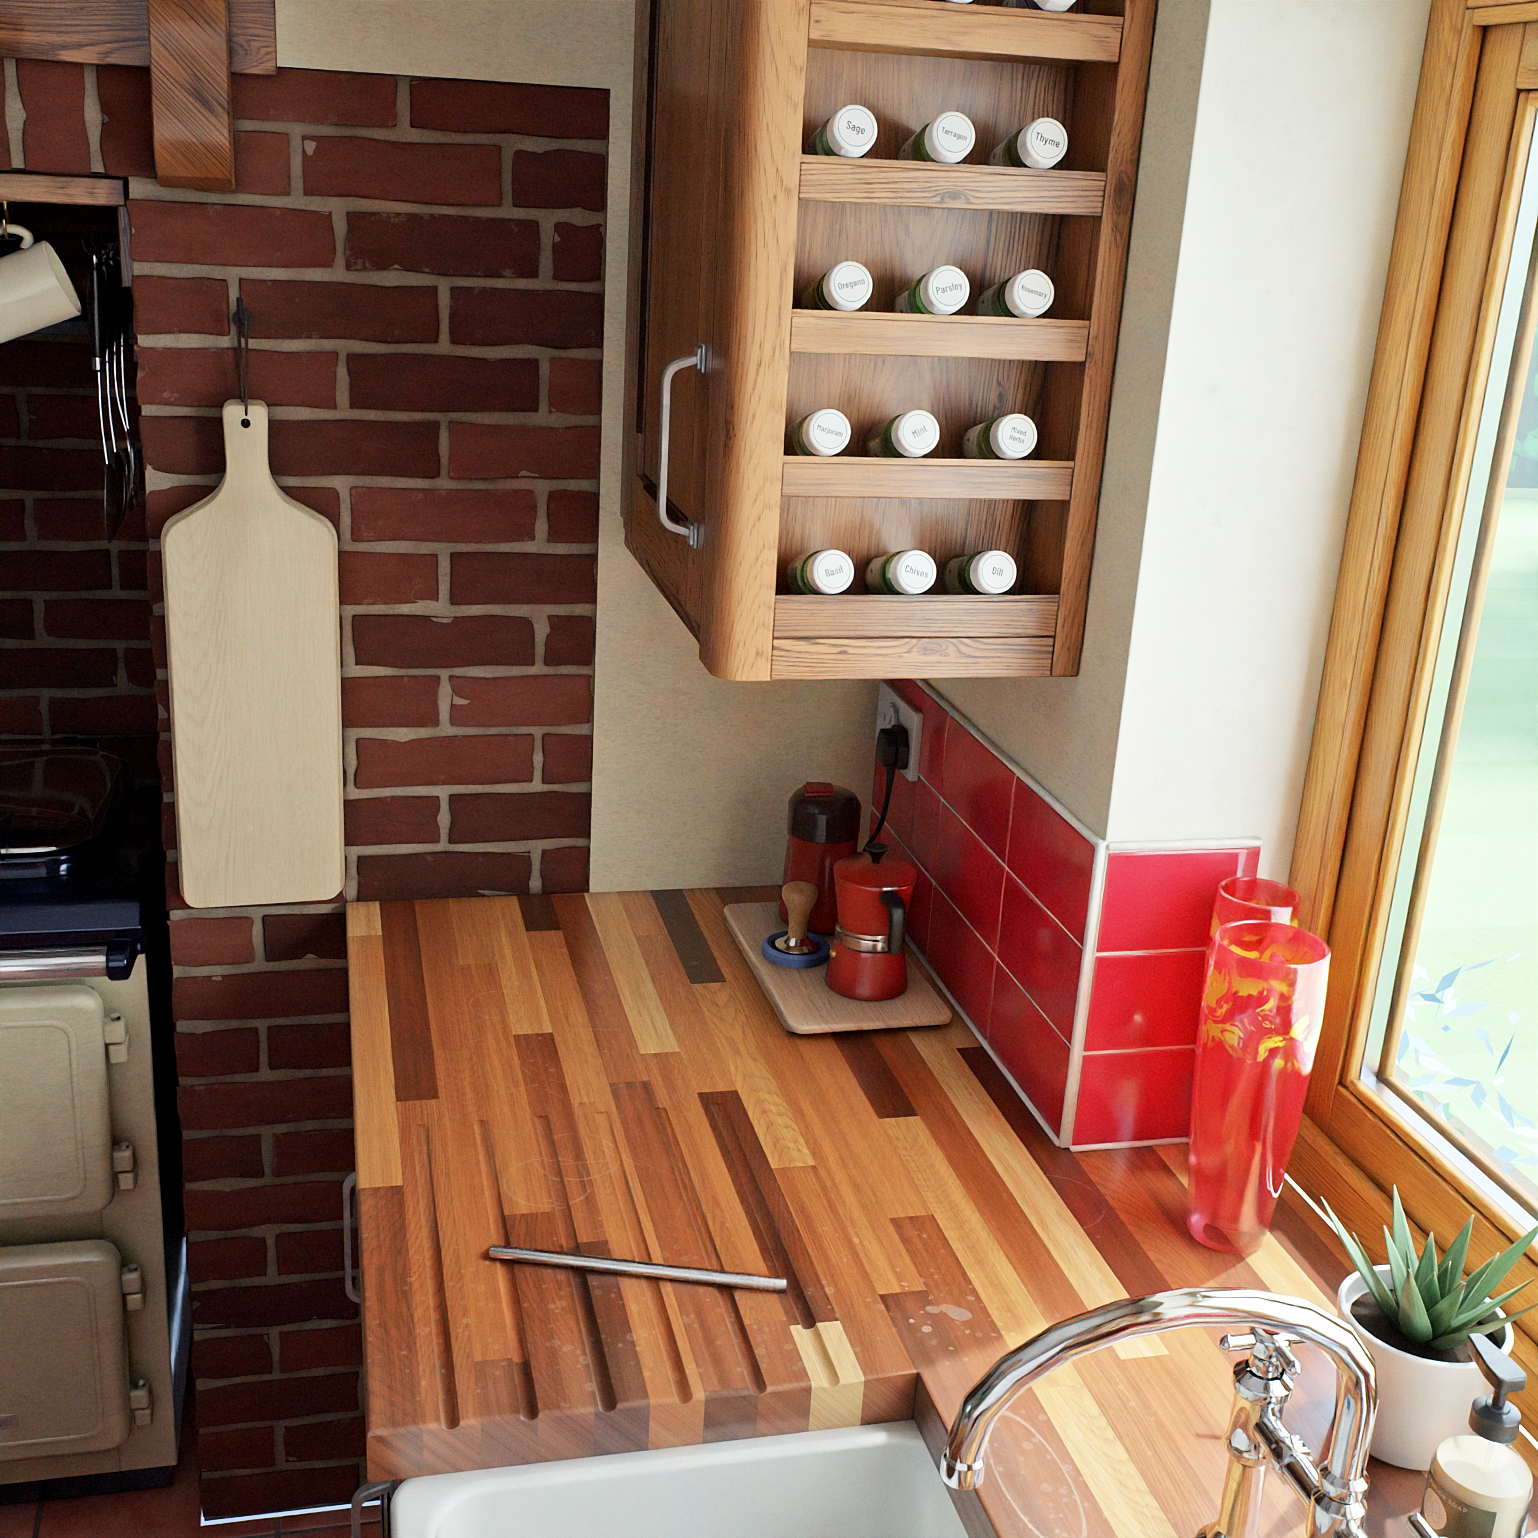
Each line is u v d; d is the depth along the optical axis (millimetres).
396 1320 1415
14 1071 2145
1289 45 1423
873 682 2250
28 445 2576
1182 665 1584
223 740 2030
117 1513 2435
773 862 2299
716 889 2283
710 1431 1363
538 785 2196
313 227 1925
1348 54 1437
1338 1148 1630
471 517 2065
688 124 1688
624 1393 1347
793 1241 1549
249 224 1909
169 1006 2491
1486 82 1393
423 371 1999
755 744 2240
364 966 2014
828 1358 1404
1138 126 1513
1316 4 1417
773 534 1555
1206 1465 1308
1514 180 1374
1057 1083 1729
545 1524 1332
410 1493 1298
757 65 1429
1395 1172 1548
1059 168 1600
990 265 1614
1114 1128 1725
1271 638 1596
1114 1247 1568
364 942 2074
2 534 2604
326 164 1907
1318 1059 1665
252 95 1868
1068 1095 1703
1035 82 1570
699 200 1647
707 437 1595
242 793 2056
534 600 2115
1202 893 1660
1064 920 1704
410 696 2118
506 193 1962
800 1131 1725
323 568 2001
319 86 1880
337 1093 2264
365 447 2011
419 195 1938
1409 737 1521
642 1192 1609
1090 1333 992
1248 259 1474
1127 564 1567
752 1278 1476
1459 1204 1460
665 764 2220
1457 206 1432
